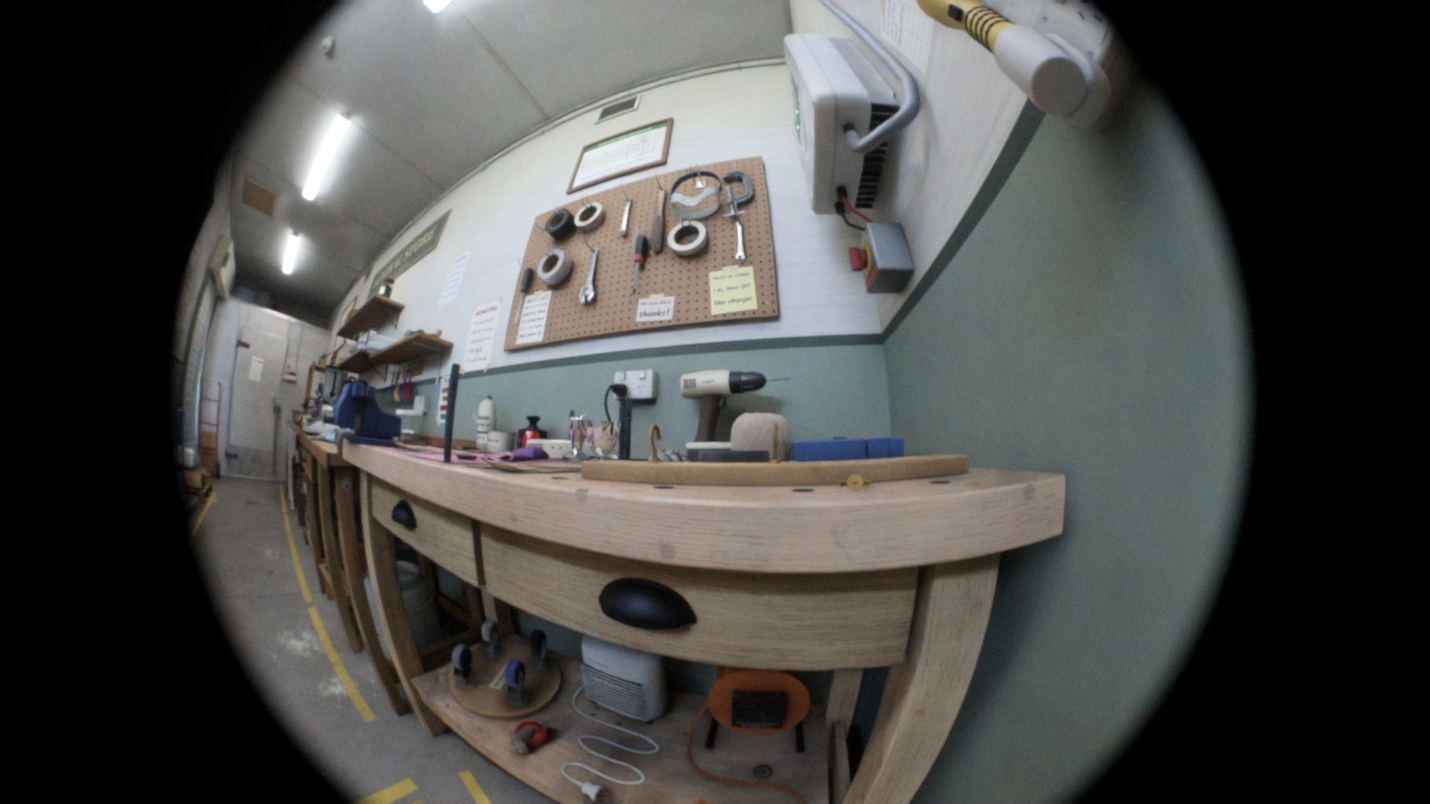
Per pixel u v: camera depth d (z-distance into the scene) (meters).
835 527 0.179
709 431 0.687
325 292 2.133
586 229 0.949
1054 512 0.135
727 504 0.198
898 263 0.467
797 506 0.188
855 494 0.202
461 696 0.375
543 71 0.950
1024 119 0.114
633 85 1.157
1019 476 0.171
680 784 0.298
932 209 0.352
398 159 1.096
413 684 0.340
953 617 0.177
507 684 0.447
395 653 0.347
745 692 0.436
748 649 0.225
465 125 1.116
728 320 0.807
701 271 0.826
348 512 0.418
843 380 0.713
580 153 1.105
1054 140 0.094
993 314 0.260
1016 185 0.166
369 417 0.418
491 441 0.774
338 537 0.834
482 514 0.248
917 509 0.168
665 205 0.903
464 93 0.888
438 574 0.955
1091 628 0.073
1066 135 0.078
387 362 1.218
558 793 0.220
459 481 0.264
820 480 0.266
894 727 0.167
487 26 0.539
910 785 0.126
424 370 1.161
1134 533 0.065
